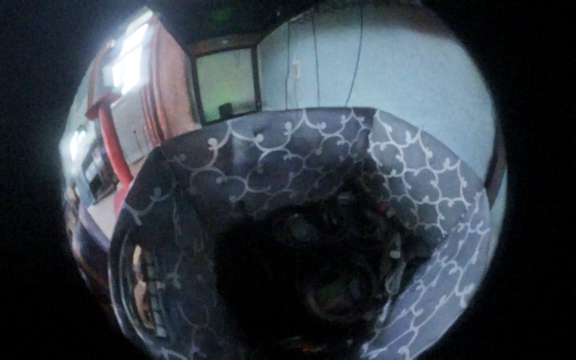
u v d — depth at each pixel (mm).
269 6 220
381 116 252
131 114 615
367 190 358
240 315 118
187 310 54
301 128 217
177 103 816
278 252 209
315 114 217
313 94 614
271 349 93
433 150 149
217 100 1074
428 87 142
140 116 705
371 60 265
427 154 163
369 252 191
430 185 167
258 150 201
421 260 133
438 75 84
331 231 257
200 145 162
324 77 495
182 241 123
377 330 65
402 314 59
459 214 84
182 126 955
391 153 254
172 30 139
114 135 275
